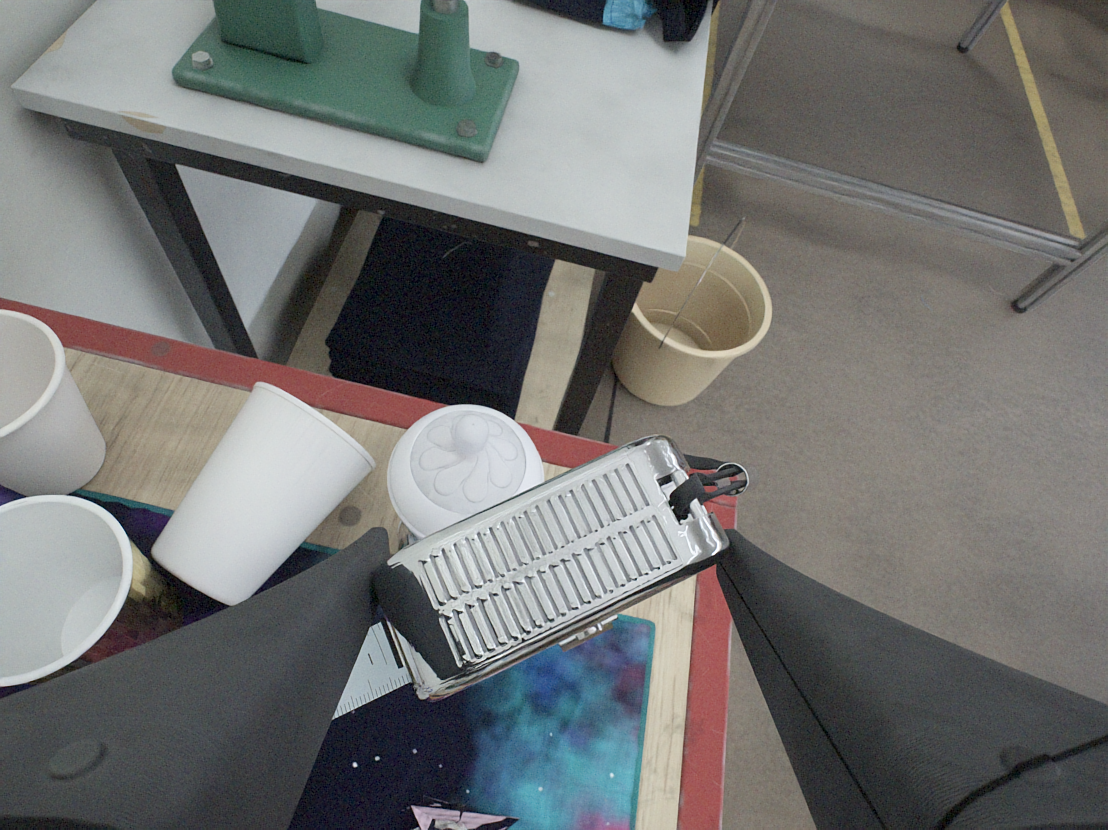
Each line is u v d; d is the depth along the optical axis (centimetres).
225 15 46.2
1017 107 220.6
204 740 6.5
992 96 221.2
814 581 10.3
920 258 175.2
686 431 137.2
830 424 144.1
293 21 45.7
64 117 46.6
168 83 47.4
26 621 30.2
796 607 9.4
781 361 150.3
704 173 177.4
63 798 5.6
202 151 47.0
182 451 38.8
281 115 47.7
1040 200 197.0
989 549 135.3
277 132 46.8
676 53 59.4
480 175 48.0
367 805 31.8
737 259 127.0
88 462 35.7
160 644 8.1
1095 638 129.4
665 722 35.9
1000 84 226.0
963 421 150.6
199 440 39.3
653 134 53.4
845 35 224.4
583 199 48.5
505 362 97.4
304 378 42.3
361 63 49.7
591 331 64.1
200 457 38.8
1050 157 209.2
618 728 35.3
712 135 145.2
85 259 59.4
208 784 6.3
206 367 41.6
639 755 34.8
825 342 155.3
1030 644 126.6
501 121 51.2
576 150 50.9
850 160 190.8
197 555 30.8
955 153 201.3
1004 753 6.0
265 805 7.5
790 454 138.6
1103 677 125.7
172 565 30.6
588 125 52.6
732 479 43.8
